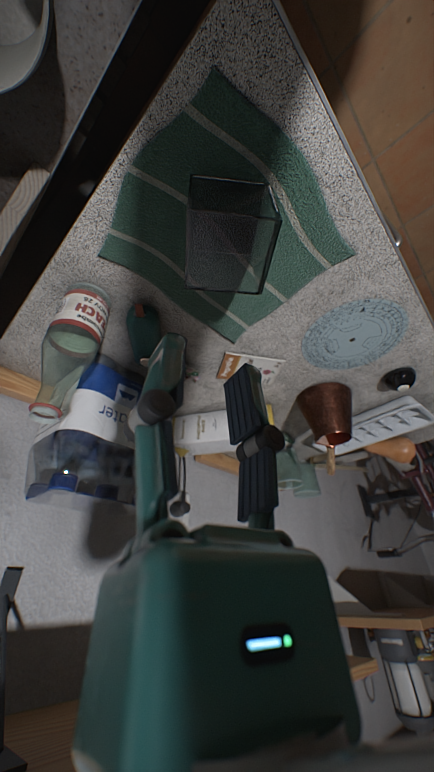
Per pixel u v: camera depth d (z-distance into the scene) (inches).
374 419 24.27
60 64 9.80
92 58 9.70
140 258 13.63
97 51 9.58
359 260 14.04
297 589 3.66
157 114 9.67
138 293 15.36
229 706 2.62
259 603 3.29
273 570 3.63
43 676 16.24
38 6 8.74
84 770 2.76
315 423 21.61
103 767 2.44
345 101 35.87
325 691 3.15
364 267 14.35
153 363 5.81
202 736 2.41
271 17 8.08
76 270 14.22
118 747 2.35
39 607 17.37
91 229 12.65
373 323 17.23
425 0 29.82
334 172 11.08
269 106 9.55
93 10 8.91
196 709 2.48
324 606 3.73
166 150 10.31
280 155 10.51
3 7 8.74
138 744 2.26
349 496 58.59
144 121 9.80
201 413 25.25
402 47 32.38
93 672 3.23
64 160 30.78
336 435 22.96
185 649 2.68
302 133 10.13
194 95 9.31
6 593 16.20
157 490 4.14
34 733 12.44
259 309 16.11
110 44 9.47
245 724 2.61
